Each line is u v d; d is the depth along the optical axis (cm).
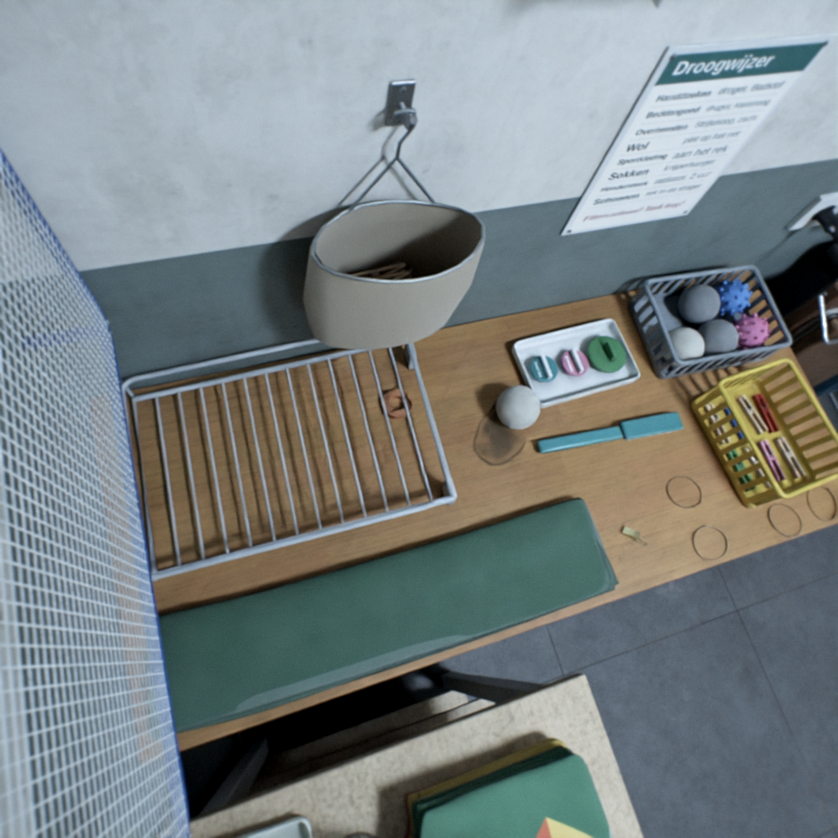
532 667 171.6
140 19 43.1
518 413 94.1
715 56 63.2
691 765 169.3
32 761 49.6
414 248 78.4
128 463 66.5
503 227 81.7
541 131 66.4
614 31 56.8
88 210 57.6
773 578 193.4
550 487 97.2
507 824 74.5
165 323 78.6
